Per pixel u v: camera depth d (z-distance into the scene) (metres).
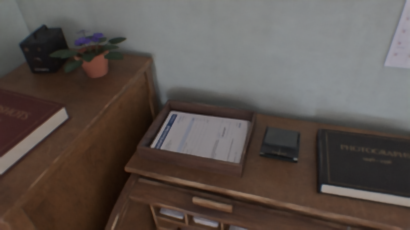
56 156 0.697
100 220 0.940
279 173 0.854
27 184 0.637
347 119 1.018
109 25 1.073
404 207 0.750
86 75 0.978
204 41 0.999
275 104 1.068
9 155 0.668
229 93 1.098
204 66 1.059
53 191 0.726
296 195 0.794
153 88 1.124
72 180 0.786
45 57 0.957
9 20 1.118
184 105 1.062
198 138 0.965
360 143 0.876
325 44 0.886
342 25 0.839
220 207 0.797
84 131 0.769
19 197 0.612
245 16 0.906
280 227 0.763
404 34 0.800
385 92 0.921
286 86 1.010
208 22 0.953
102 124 0.865
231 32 0.951
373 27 0.819
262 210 0.804
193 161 0.862
